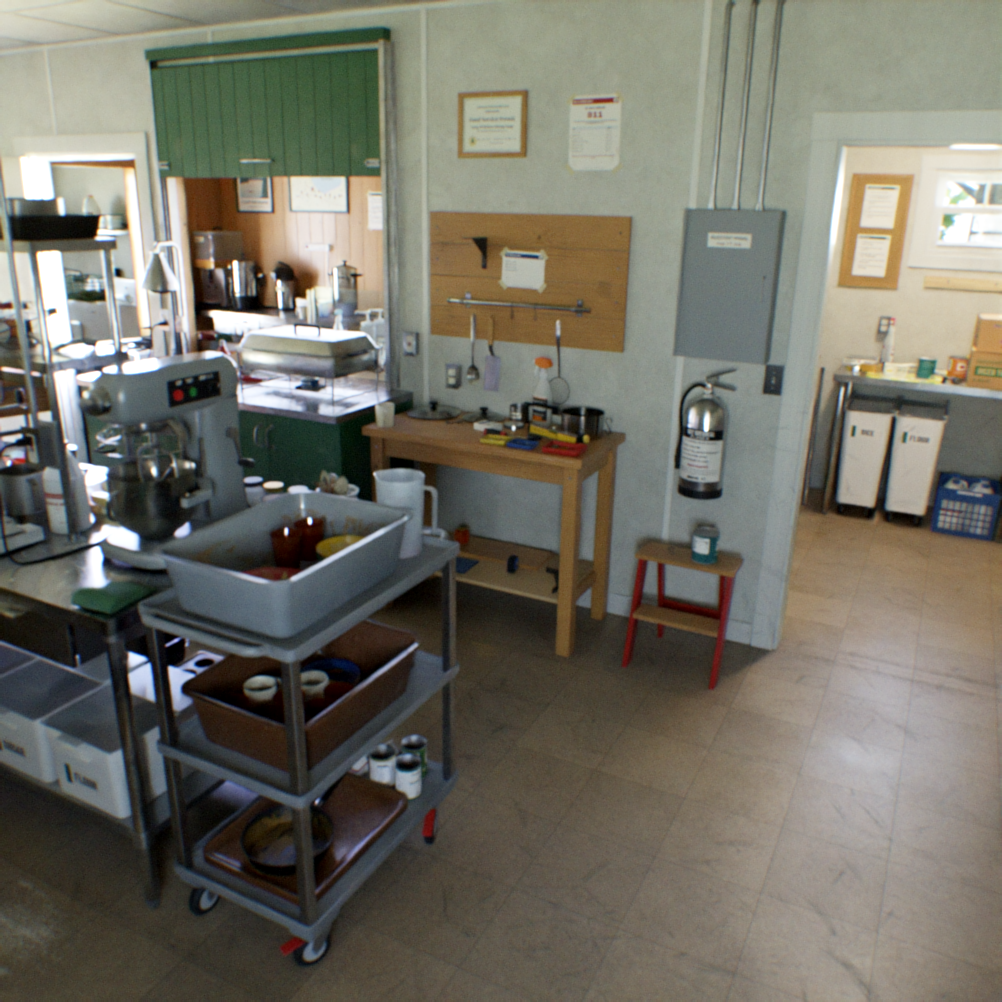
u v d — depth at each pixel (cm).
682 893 238.4
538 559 393.4
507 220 372.1
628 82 335.2
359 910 230.6
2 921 223.2
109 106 459.9
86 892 233.9
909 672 355.6
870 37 294.2
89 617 197.3
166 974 209.4
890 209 523.4
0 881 236.6
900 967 215.0
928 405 529.7
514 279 378.2
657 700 332.7
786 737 310.4
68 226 224.8
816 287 323.5
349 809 241.2
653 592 392.0
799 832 262.6
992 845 257.6
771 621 368.4
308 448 383.9
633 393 370.1
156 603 200.8
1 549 228.6
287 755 197.7
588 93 343.4
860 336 552.4
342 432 375.0
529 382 391.2
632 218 349.4
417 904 233.0
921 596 426.7
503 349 392.6
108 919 225.2
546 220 364.1
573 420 359.5
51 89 475.4
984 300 514.8
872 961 216.8
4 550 229.4
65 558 228.4
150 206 464.0
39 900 230.6
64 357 229.3
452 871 245.0
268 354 392.7
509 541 420.0
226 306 747.5
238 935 221.5
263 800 241.2
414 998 204.9
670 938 223.4
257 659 229.2
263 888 212.3
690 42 321.0
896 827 265.1
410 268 403.0
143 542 227.9
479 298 388.7
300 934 204.5
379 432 372.9
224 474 242.2
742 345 333.8
